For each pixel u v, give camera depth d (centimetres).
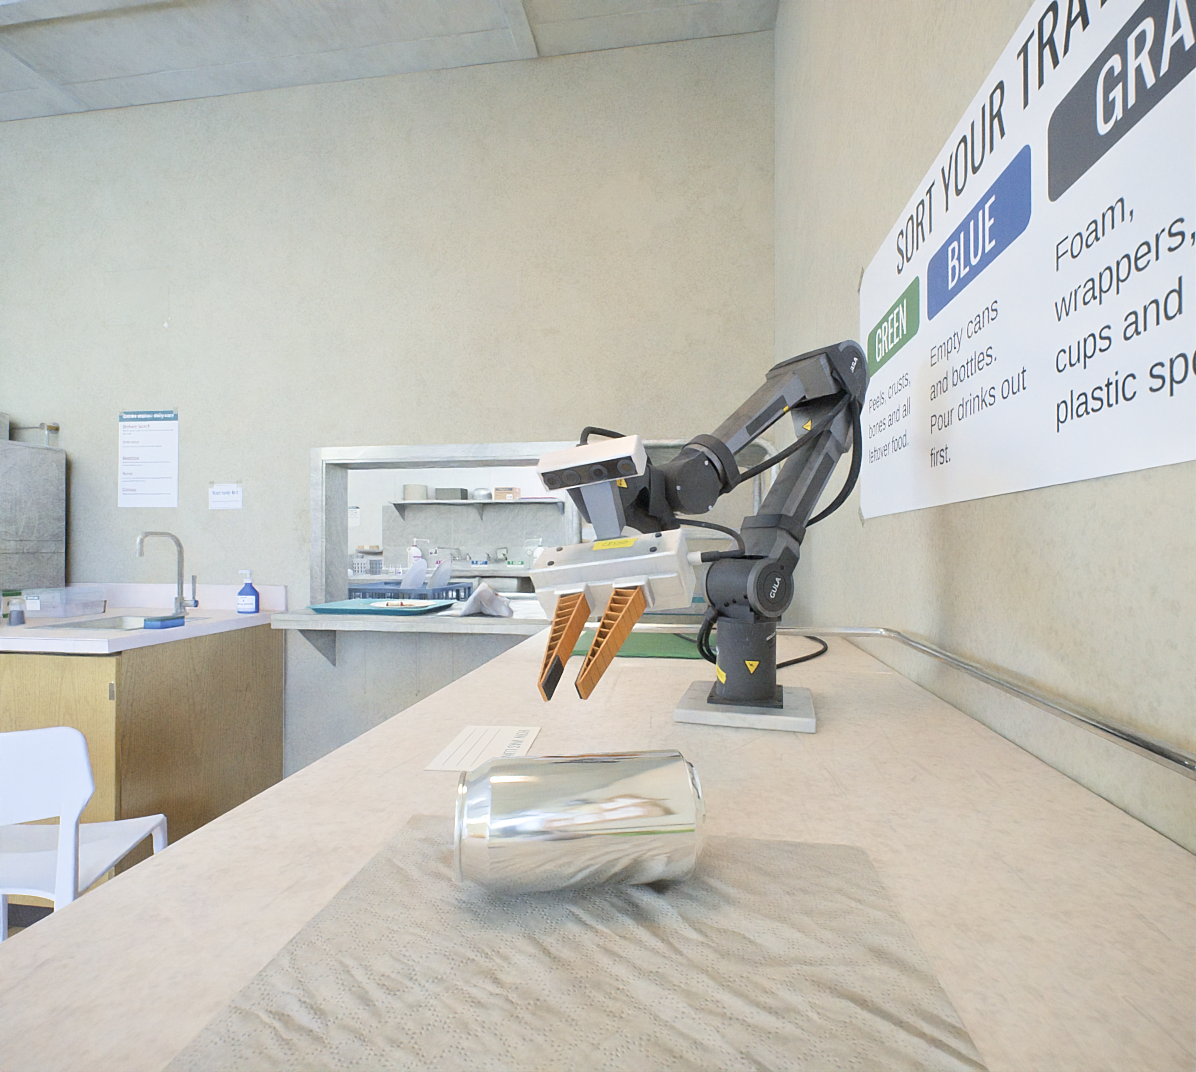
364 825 39.2
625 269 223.9
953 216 68.5
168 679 187.9
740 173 218.0
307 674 241.8
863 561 105.0
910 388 81.9
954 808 41.8
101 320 256.1
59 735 120.6
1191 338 35.9
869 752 53.1
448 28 215.8
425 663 234.6
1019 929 28.6
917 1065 21.0
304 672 242.0
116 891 31.7
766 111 216.7
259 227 245.6
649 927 28.6
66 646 169.9
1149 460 39.2
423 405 235.1
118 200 255.1
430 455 234.0
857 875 33.1
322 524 240.7
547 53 226.7
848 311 115.0
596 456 49.3
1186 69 36.3
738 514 217.6
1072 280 47.2
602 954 26.7
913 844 36.7
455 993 24.4
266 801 42.9
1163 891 31.8
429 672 234.4
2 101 251.4
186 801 194.6
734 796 43.7
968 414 64.8
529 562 722.0
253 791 224.5
